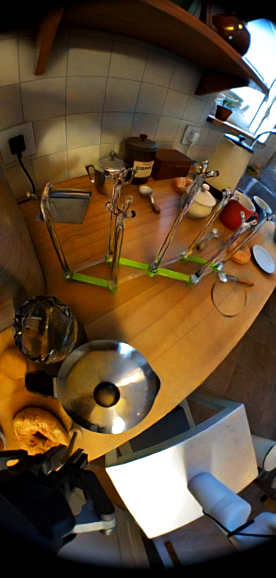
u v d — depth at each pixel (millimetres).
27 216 330
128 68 185
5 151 219
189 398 699
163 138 455
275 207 812
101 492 53
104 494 51
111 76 193
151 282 320
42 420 155
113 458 302
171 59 179
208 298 331
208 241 391
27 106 168
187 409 789
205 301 326
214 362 273
